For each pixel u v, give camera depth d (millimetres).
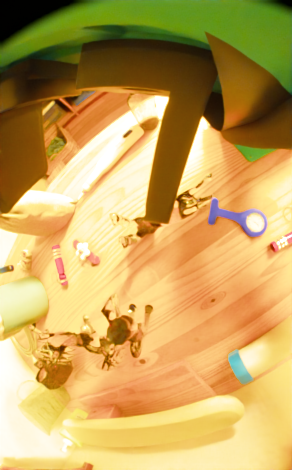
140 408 296
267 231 219
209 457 162
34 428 227
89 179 212
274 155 192
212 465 143
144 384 277
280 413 172
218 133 196
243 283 237
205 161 209
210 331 257
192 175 216
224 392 281
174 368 261
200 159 209
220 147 201
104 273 259
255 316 244
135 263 249
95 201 238
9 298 193
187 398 273
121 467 187
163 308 258
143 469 174
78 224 248
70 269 265
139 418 198
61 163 808
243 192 212
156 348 274
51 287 279
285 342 195
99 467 192
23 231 174
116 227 242
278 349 196
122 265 252
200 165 211
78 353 303
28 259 263
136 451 230
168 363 278
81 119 959
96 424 211
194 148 206
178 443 220
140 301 260
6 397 219
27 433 194
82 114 945
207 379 277
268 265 228
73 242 246
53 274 273
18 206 137
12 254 282
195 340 263
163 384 271
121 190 230
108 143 215
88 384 322
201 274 242
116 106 914
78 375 320
